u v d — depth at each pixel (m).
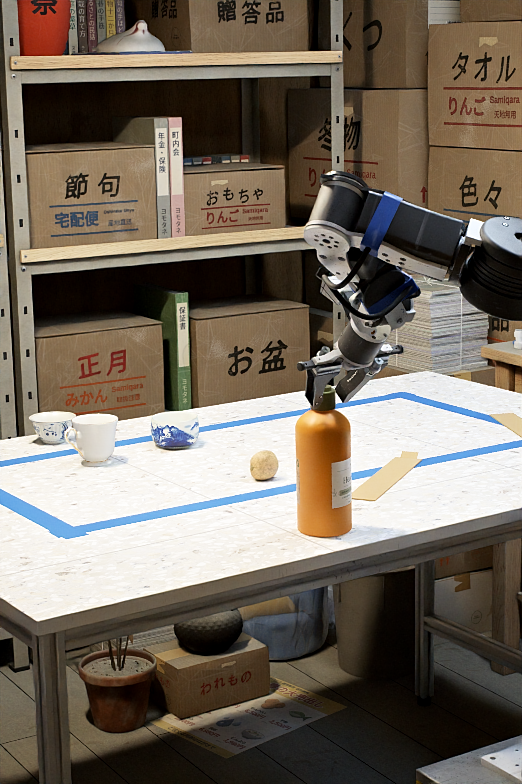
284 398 3.096
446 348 3.684
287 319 3.976
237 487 2.462
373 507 2.340
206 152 4.232
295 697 3.507
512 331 3.704
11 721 3.412
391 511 2.318
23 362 3.555
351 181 1.850
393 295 1.963
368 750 3.237
